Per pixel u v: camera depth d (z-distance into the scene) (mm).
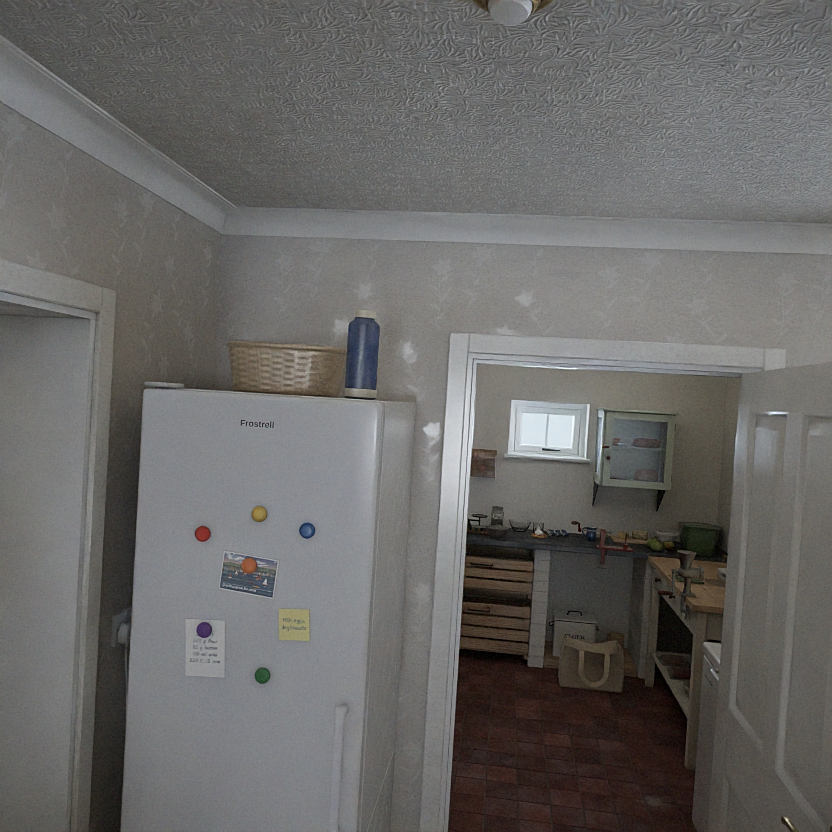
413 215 2298
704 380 5464
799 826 1622
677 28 1108
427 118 1522
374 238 2371
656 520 5526
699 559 4930
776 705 1796
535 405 5775
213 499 1760
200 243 2285
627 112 1429
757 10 1046
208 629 1753
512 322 2324
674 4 1043
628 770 3761
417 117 1518
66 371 1729
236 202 2306
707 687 3155
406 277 2365
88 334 1721
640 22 1097
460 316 2345
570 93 1359
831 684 1529
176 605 1776
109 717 1920
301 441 1729
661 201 2013
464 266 2341
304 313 2410
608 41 1159
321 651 1732
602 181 1869
